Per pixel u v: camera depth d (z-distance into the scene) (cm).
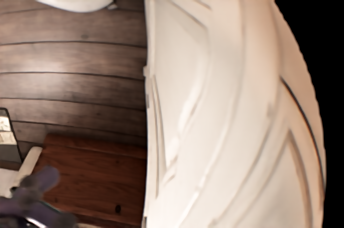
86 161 112.4
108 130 111.2
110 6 55.9
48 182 13.3
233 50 6.4
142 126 99.9
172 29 22.7
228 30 6.1
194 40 14.3
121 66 82.4
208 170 12.4
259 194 5.3
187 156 18.2
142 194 93.0
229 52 7.0
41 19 80.1
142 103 90.8
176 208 19.7
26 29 86.3
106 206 94.1
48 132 129.7
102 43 78.3
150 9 40.3
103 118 107.1
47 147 124.5
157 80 43.7
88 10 50.8
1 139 149.1
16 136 142.6
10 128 138.3
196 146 15.5
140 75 81.3
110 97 96.5
